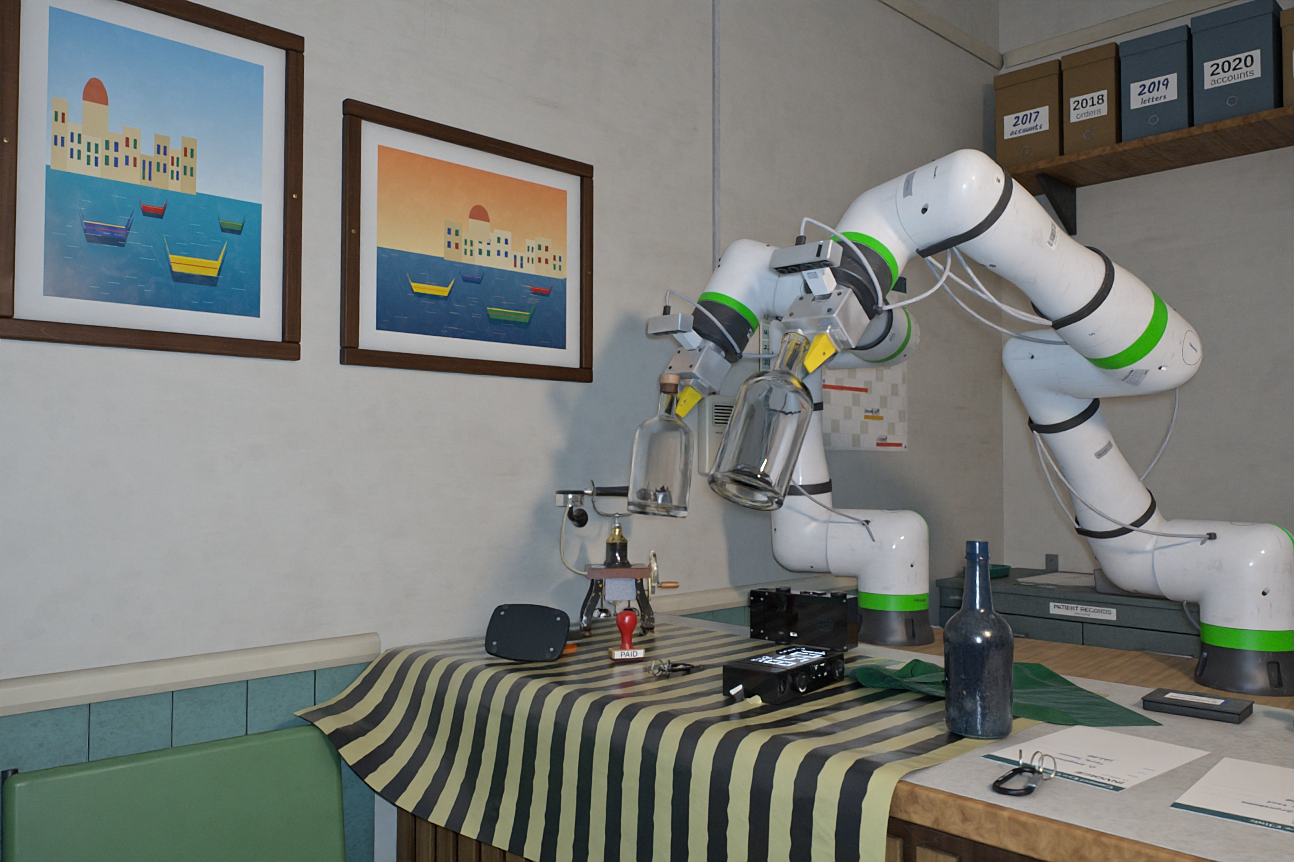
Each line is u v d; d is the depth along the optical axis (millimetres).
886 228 1278
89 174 1413
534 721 1375
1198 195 2896
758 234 2450
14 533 1347
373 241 1718
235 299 1551
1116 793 958
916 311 2948
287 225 1601
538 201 1968
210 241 1527
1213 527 1587
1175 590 1619
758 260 1563
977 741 1133
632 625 1588
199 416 1518
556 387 2000
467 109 1868
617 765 1250
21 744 1341
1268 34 2544
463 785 1443
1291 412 2717
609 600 1884
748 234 2424
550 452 1986
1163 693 1309
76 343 1389
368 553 1708
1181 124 2690
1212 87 2629
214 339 1517
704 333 1552
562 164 1998
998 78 3073
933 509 2990
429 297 1792
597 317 2080
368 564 1707
